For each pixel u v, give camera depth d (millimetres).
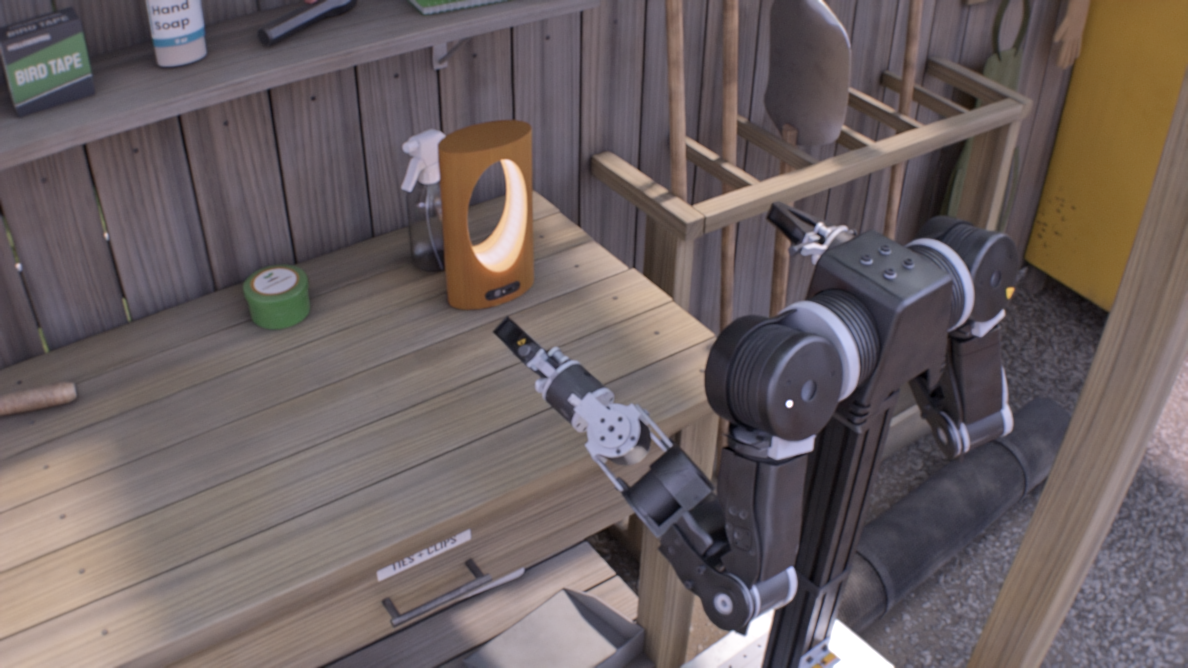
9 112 1170
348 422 1365
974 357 1157
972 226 1120
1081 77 2722
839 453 1139
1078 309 3086
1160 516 2394
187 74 1237
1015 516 2410
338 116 1577
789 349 925
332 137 1590
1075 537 1377
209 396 1401
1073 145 2827
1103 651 2084
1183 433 2634
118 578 1144
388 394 1410
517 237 1549
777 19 1902
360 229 1710
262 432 1347
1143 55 2528
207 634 1105
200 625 1098
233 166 1517
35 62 1132
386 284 1613
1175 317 1136
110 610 1106
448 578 1343
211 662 1174
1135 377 1213
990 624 1581
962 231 1106
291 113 1528
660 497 1073
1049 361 2881
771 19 1928
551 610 1929
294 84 1505
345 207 1671
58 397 1361
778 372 919
